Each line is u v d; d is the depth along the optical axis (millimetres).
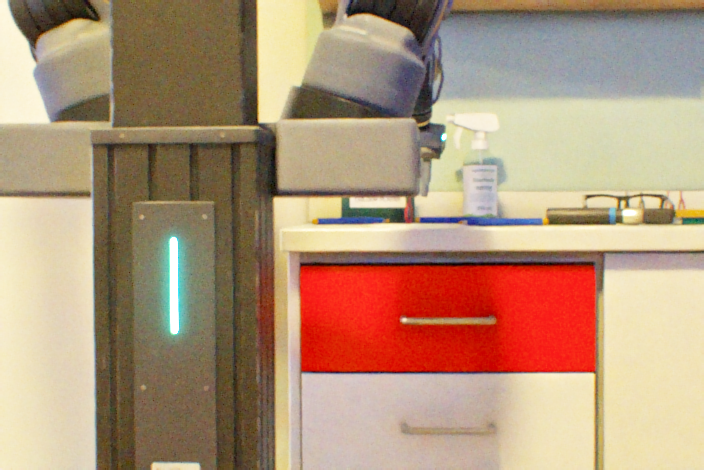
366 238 1516
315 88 1221
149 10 1018
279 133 1087
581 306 1530
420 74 1240
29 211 1910
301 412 1574
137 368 1012
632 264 1526
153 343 1010
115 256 1017
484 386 1538
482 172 1935
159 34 1018
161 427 1012
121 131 1006
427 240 1514
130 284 1012
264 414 1040
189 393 1009
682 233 1502
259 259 1013
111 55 1023
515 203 2050
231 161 1001
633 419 1532
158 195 1007
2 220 1914
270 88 2075
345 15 1232
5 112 1908
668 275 1525
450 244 1513
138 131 1005
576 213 1640
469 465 1542
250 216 1001
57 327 1913
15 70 1904
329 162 1084
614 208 1628
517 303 1532
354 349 1542
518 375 1536
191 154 1009
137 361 1011
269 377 1073
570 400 1534
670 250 1507
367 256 1557
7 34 1903
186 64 1017
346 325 1541
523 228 1511
